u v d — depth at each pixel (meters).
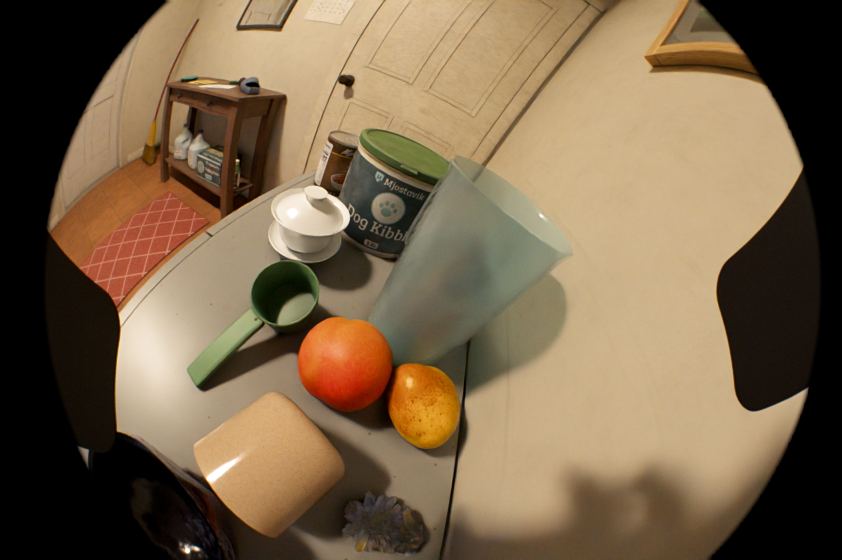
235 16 0.396
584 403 0.139
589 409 0.132
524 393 0.203
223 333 0.153
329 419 0.182
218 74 0.701
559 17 0.477
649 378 0.101
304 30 0.624
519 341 0.254
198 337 0.151
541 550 0.079
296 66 0.774
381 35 0.678
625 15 0.203
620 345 0.135
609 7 0.315
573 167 0.307
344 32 0.662
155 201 0.789
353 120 0.979
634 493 0.063
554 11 0.458
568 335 0.191
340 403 0.157
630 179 0.181
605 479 0.087
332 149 0.336
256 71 0.756
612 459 0.093
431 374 0.201
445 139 1.000
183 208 0.935
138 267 0.574
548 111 0.552
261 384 0.167
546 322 0.228
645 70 0.162
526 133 0.667
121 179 0.563
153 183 0.820
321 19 0.587
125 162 0.590
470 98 0.856
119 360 0.072
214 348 0.143
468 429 0.245
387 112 0.944
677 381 0.081
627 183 0.185
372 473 0.166
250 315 0.170
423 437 0.171
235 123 0.697
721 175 0.071
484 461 0.192
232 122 0.684
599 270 0.189
